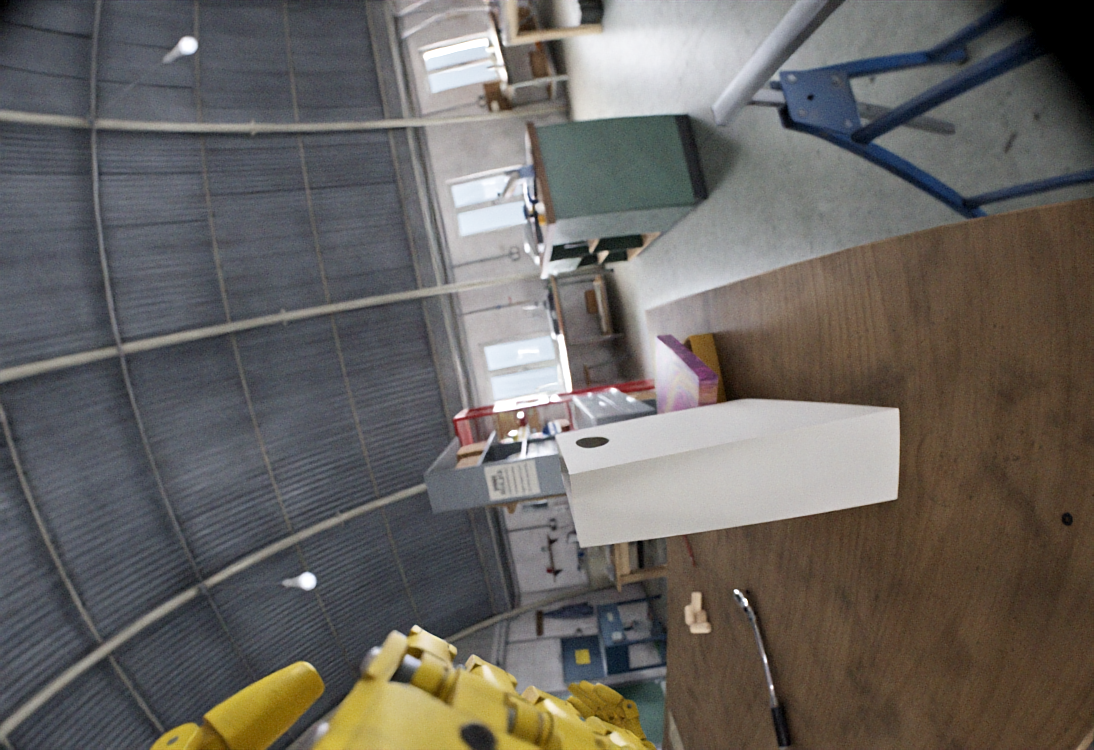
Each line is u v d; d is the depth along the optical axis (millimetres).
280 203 3669
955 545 205
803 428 266
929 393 215
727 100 478
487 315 5357
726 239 1786
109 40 1694
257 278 3704
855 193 856
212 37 2500
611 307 5080
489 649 5740
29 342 1983
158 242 2858
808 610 434
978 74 177
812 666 423
